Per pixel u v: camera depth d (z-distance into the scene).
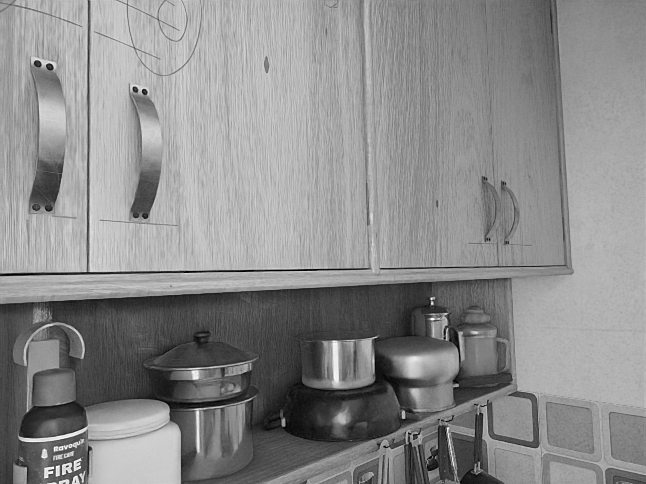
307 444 0.936
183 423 0.779
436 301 1.569
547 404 1.345
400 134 0.815
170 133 0.522
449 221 0.906
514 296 1.421
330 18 0.712
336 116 0.708
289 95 0.646
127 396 0.878
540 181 1.219
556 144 1.312
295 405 1.003
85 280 0.448
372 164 0.747
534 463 1.364
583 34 1.311
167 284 0.497
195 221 0.536
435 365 1.128
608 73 1.267
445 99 0.924
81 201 0.455
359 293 1.334
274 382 1.111
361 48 0.760
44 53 0.441
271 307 1.119
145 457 0.641
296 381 1.157
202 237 0.541
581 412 1.285
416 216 0.833
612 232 1.251
